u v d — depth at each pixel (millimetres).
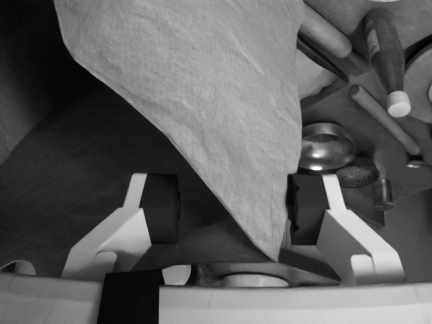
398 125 994
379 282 87
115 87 82
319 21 692
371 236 98
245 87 121
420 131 1035
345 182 1257
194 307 76
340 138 1102
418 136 1057
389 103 588
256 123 118
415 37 725
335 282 740
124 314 72
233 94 113
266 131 120
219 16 129
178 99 93
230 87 114
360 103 915
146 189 116
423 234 1705
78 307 76
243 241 111
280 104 140
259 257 104
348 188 1341
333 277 729
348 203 1307
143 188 116
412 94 862
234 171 98
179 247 120
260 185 105
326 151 1151
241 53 127
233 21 134
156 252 127
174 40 106
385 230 1469
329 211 106
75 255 95
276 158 118
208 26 119
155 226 116
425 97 864
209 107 102
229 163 98
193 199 143
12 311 74
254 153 112
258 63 133
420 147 1104
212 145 95
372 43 653
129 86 87
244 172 102
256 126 117
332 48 732
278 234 106
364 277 88
